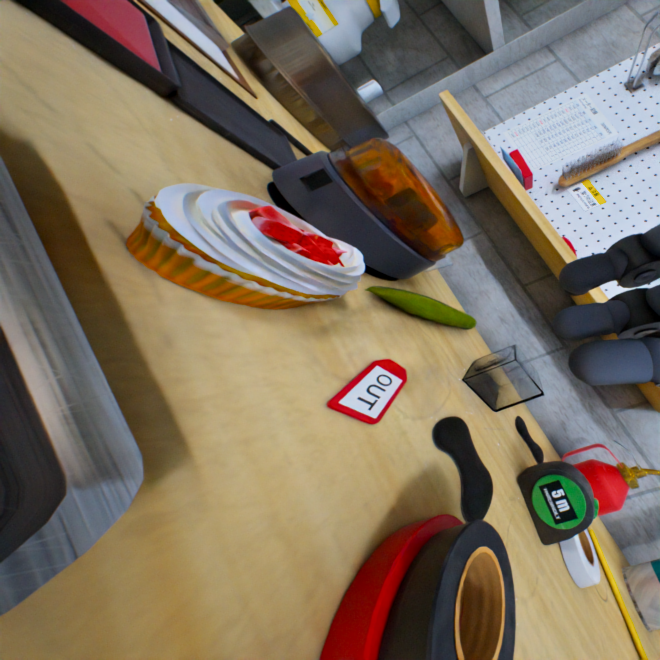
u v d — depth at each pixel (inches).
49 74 3.44
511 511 6.90
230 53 9.31
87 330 2.36
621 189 15.60
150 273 3.06
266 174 6.53
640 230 15.21
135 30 4.88
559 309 16.45
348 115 11.57
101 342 2.39
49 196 2.69
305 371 4.06
